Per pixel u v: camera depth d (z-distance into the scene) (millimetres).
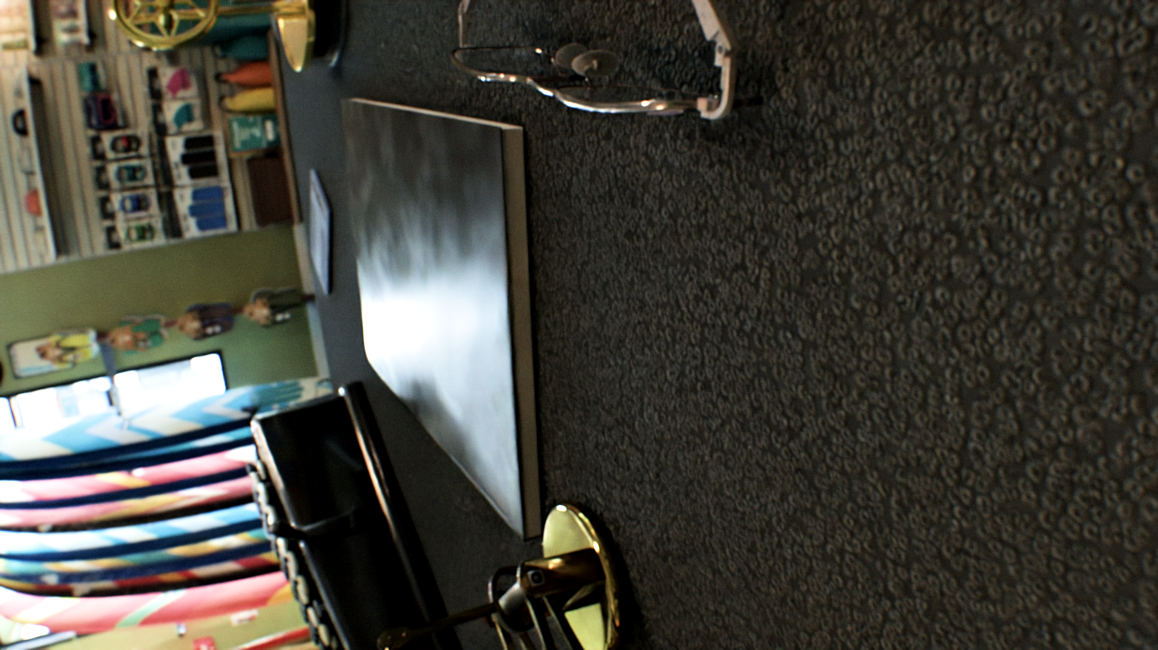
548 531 310
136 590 4217
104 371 4515
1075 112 111
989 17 120
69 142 4237
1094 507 120
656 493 245
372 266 454
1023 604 135
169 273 4654
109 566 4200
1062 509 126
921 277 144
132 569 4210
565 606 298
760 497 200
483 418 338
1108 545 119
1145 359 109
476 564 428
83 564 4185
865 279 156
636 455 251
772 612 204
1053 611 130
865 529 169
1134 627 116
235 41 4424
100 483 4200
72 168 4266
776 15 161
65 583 4053
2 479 3858
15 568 4045
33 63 4065
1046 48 113
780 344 182
